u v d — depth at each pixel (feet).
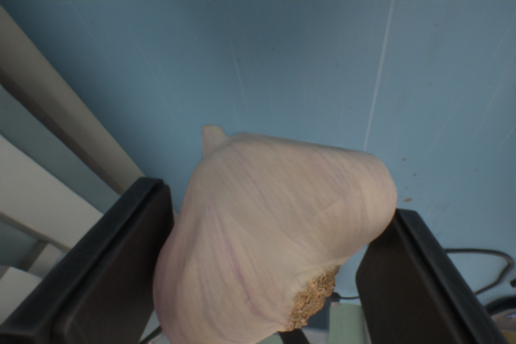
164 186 0.207
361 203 0.167
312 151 0.165
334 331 6.956
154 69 0.556
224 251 0.164
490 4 0.373
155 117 0.673
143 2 0.451
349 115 0.566
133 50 0.529
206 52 0.505
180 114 0.649
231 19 0.449
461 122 0.534
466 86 0.473
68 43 0.541
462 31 0.405
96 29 0.506
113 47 0.531
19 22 0.522
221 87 0.564
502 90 0.468
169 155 0.795
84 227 0.721
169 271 0.177
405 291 0.173
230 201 0.168
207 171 0.193
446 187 0.699
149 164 0.853
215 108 0.615
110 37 0.514
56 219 0.644
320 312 1.149
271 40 0.466
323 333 1.112
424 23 0.405
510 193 0.676
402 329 0.171
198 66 0.533
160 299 0.174
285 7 0.420
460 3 0.378
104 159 0.893
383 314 0.197
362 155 0.184
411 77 0.477
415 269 0.165
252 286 0.166
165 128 0.700
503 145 0.561
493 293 1.241
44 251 0.642
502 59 0.427
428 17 0.398
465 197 0.718
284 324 0.188
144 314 0.197
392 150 0.626
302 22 0.434
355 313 7.145
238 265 0.164
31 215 0.589
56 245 0.671
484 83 0.463
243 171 0.168
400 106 0.528
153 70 0.559
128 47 0.525
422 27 0.410
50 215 0.630
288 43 0.465
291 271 0.176
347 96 0.530
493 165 0.610
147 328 1.090
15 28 0.545
